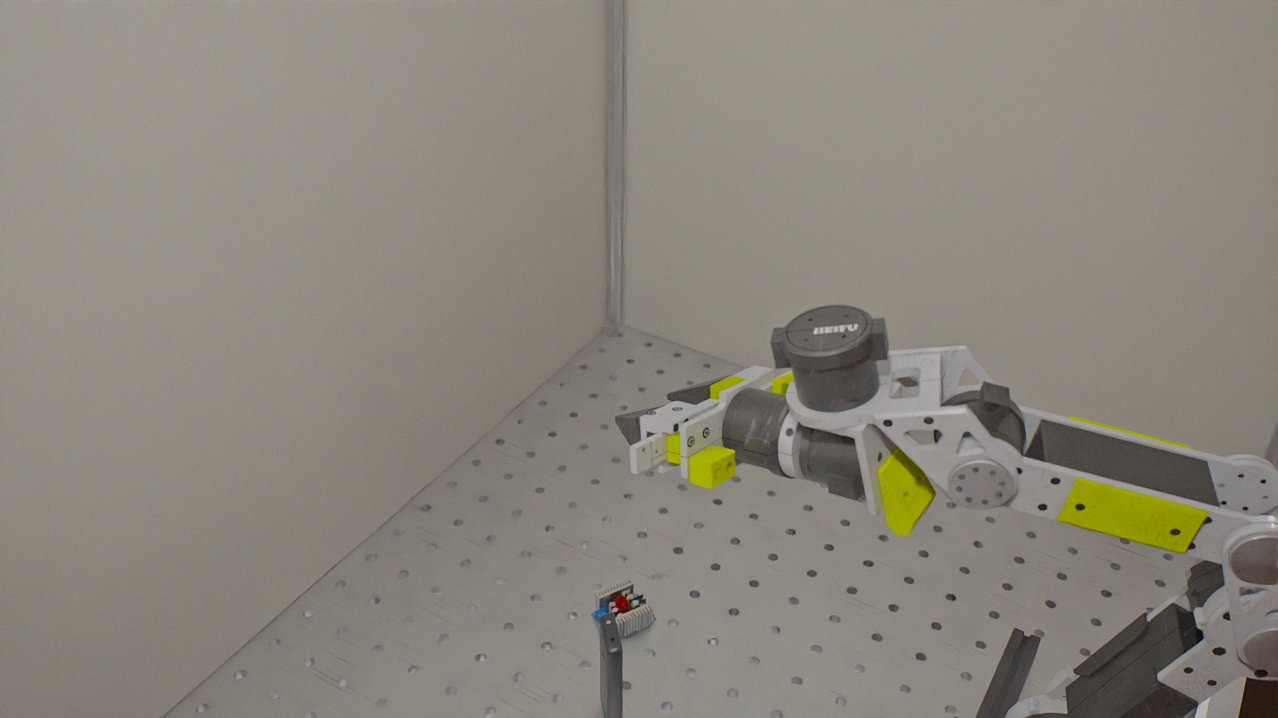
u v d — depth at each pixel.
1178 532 0.739
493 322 1.486
